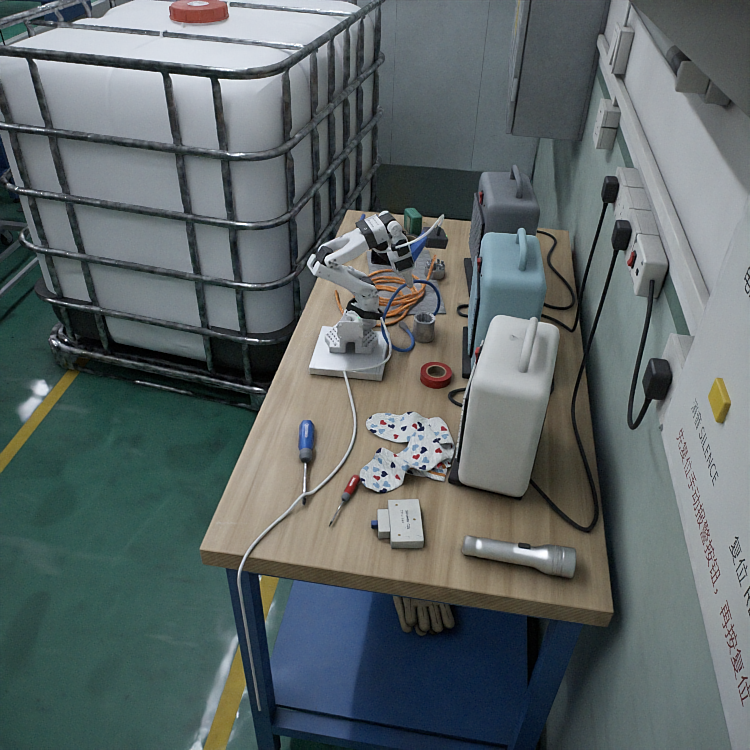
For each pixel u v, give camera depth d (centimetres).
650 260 100.7
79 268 240.1
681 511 57.6
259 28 228.6
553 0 180.9
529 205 149.3
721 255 80.4
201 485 226.1
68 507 217.8
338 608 167.3
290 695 150.5
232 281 220.7
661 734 80.7
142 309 243.0
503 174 161.6
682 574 80.6
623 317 125.2
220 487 225.7
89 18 235.7
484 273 128.1
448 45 325.3
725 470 49.6
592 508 115.0
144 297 239.3
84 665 177.6
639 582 96.6
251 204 206.4
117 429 245.6
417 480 119.1
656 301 105.2
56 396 258.6
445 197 371.5
